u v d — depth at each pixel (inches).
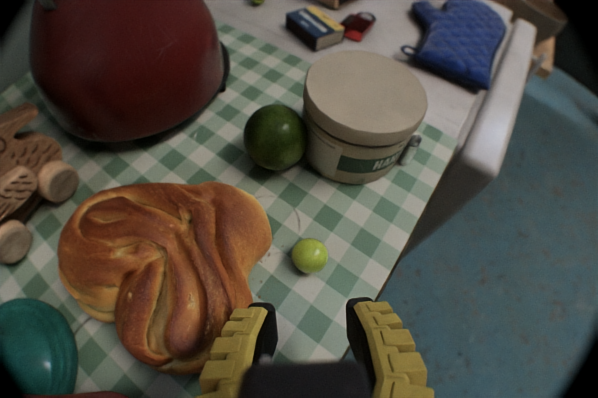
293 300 8.47
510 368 37.42
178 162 10.63
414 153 10.59
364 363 3.90
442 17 16.86
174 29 8.61
